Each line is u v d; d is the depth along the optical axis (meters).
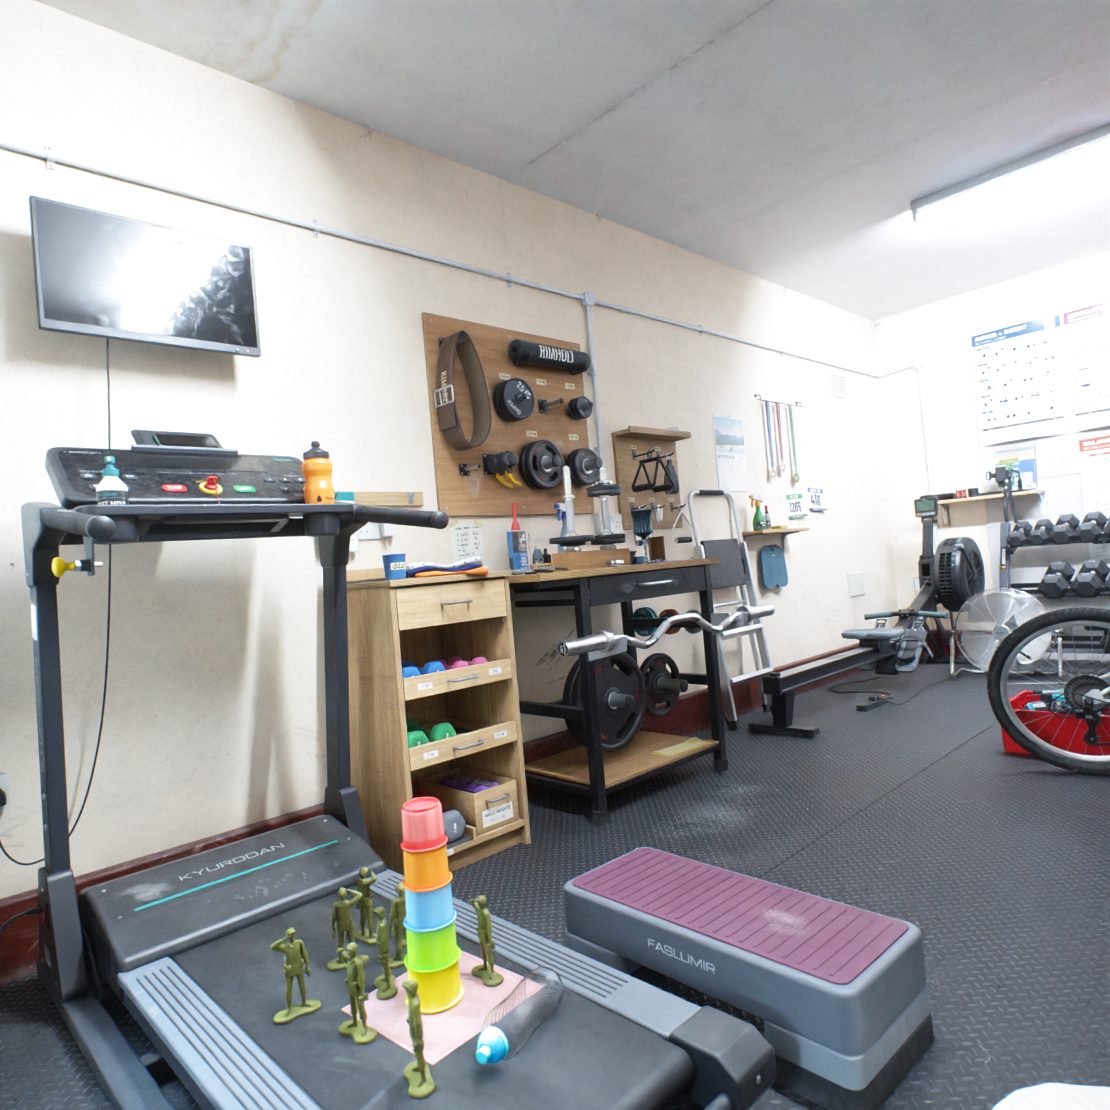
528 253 3.196
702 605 3.044
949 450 5.261
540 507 3.119
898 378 5.485
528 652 3.044
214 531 1.872
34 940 1.839
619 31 2.307
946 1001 1.415
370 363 2.630
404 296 2.747
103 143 2.092
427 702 2.638
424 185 2.843
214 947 1.581
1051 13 2.392
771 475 4.385
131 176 2.115
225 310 2.165
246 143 2.376
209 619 2.201
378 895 1.779
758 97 2.705
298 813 2.319
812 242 4.047
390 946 1.521
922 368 5.361
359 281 2.622
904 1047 1.230
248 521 1.803
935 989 1.455
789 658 4.448
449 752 2.222
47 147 1.994
